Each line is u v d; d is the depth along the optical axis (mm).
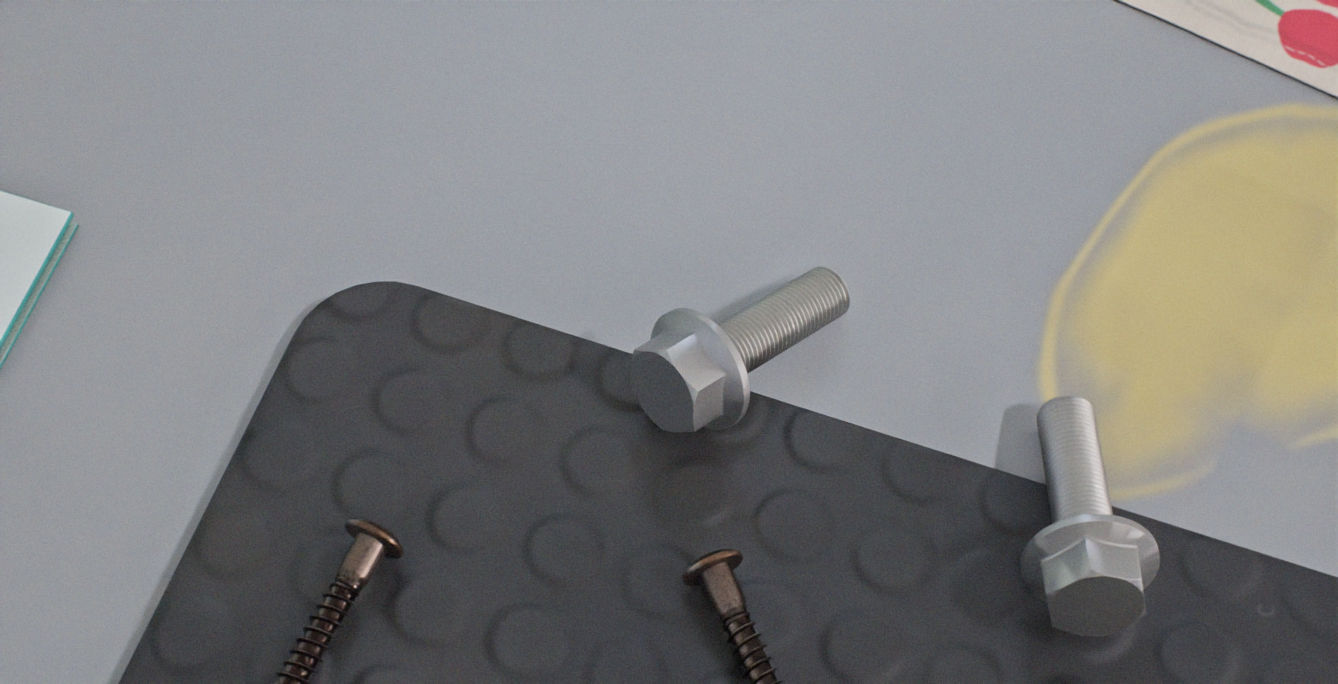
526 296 459
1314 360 454
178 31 492
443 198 471
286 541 426
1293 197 475
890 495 433
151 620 417
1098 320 458
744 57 491
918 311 459
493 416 441
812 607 421
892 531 430
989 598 423
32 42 490
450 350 448
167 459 439
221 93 484
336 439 437
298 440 437
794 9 498
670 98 485
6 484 435
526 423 440
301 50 490
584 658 415
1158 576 426
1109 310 459
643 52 491
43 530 431
